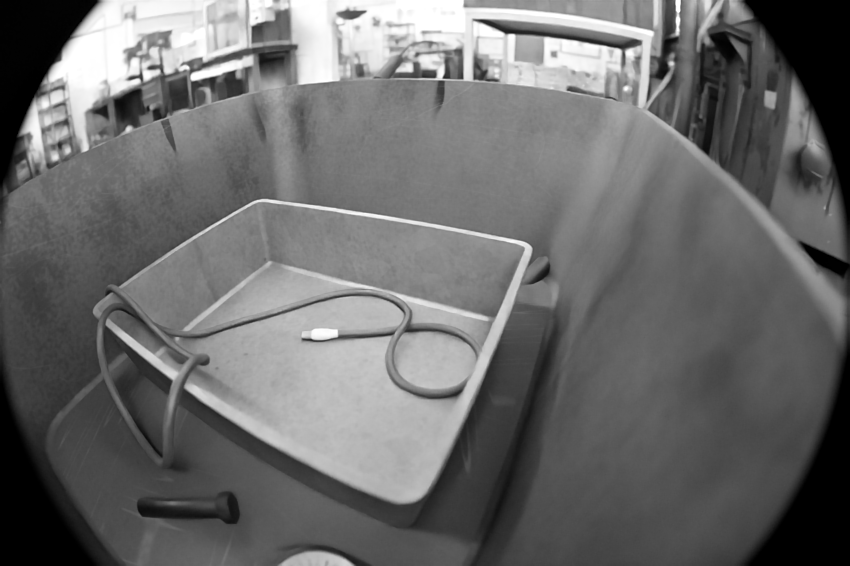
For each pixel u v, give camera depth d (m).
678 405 0.095
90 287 0.303
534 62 9.601
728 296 0.089
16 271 0.213
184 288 0.373
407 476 0.251
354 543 0.207
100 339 0.235
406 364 0.346
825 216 0.911
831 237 0.926
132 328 0.311
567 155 0.424
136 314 0.302
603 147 0.396
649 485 0.087
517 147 0.445
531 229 0.469
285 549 0.198
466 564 0.194
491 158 0.462
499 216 0.480
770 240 0.073
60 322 0.265
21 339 0.217
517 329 0.389
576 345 0.257
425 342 0.370
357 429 0.285
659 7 2.182
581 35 2.435
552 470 0.175
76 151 4.641
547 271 0.466
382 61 11.235
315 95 0.528
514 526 0.176
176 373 0.211
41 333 0.241
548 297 0.435
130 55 3.281
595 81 6.518
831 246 0.941
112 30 4.455
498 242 0.361
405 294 0.430
